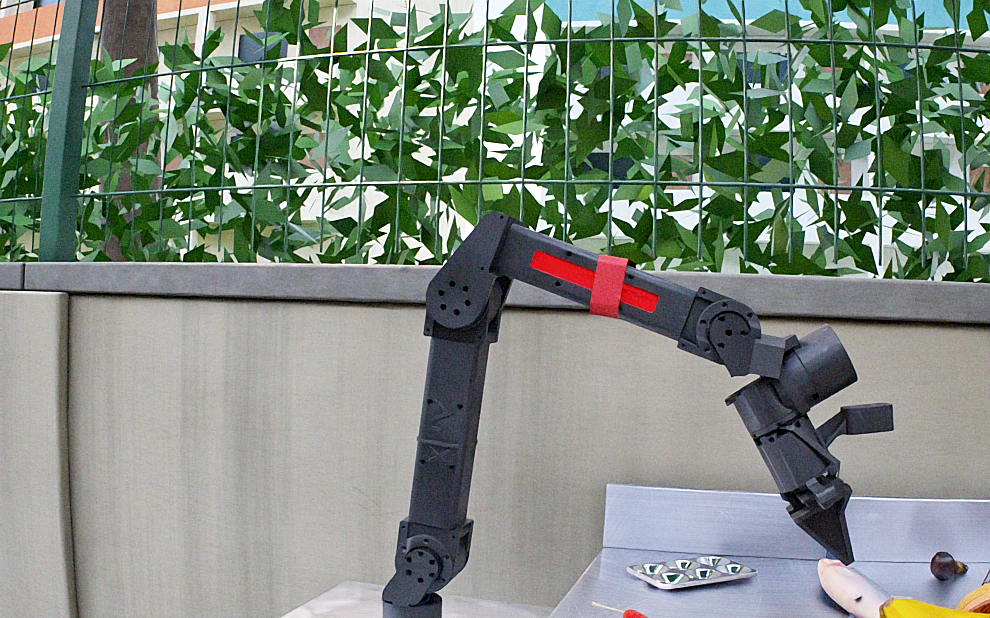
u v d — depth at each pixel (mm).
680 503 1086
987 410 1016
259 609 1312
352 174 1945
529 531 1190
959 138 1606
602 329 1162
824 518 821
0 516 1441
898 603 554
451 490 893
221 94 1870
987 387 1016
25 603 1429
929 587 895
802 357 814
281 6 1736
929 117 1752
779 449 818
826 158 1629
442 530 898
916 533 999
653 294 848
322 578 1279
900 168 1388
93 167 1819
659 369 1141
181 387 1348
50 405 1396
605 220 1872
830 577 861
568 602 890
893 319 1045
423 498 900
